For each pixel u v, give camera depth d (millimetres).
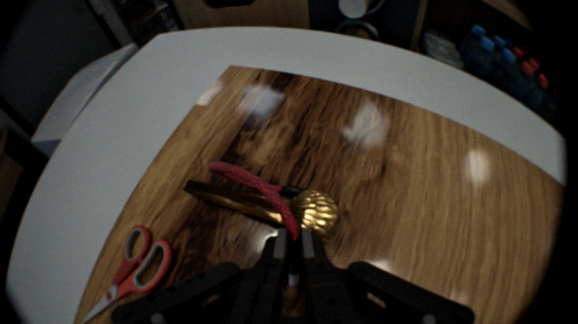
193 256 195
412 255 157
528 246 108
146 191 245
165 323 51
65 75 906
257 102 286
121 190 256
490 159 178
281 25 593
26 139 747
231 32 432
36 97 746
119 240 215
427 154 203
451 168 188
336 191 204
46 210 275
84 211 251
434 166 194
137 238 214
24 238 251
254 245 192
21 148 621
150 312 52
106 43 1104
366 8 329
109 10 983
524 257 105
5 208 416
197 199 227
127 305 53
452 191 175
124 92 400
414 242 163
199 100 314
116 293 173
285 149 239
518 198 141
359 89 268
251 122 269
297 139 243
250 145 251
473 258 135
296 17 545
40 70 705
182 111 310
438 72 268
